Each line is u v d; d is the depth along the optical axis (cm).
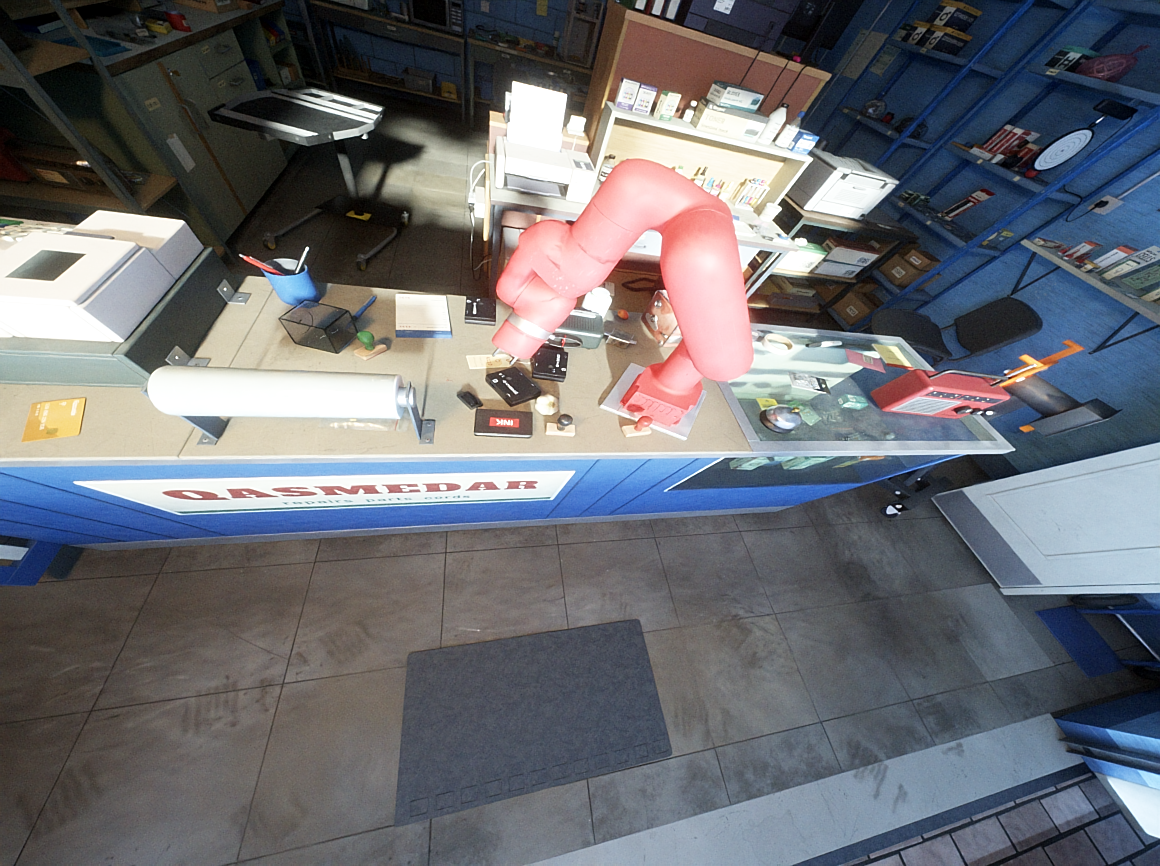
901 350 122.5
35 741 88.6
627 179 39.5
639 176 39.3
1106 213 186.7
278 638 109.7
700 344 47.8
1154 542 136.5
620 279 243.3
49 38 138.6
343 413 48.6
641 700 118.6
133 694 96.6
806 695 130.2
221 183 198.1
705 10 150.5
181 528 98.7
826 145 324.6
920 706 135.9
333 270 217.2
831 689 133.2
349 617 116.4
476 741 104.5
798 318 301.7
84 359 51.0
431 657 114.1
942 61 251.7
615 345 89.7
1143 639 174.5
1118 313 182.8
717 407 84.1
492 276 188.6
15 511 74.2
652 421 69.1
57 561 109.9
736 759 114.9
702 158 191.8
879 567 169.6
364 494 85.7
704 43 159.8
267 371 46.3
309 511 95.6
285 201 250.6
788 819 108.7
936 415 98.0
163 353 57.8
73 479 62.6
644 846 99.1
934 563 177.5
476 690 111.4
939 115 254.8
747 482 123.4
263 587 116.5
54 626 101.3
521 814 98.0
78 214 176.1
